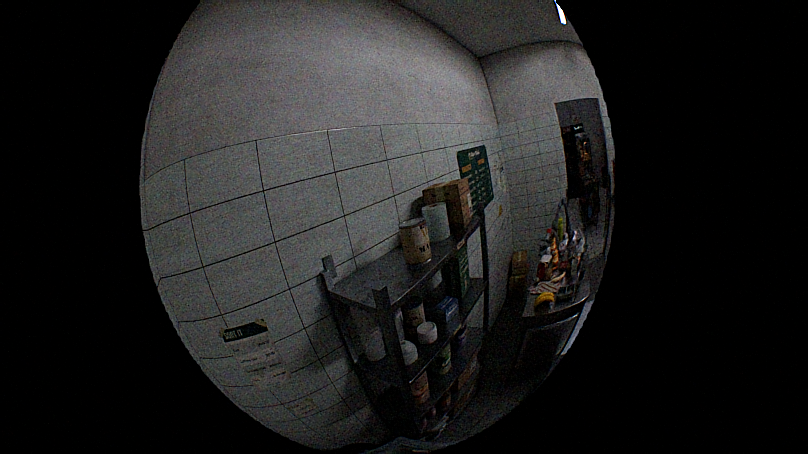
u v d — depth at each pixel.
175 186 0.422
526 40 1.952
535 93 2.218
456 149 1.640
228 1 0.503
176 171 0.428
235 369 0.424
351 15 1.041
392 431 0.814
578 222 3.035
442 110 1.566
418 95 1.366
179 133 0.436
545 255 1.539
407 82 1.303
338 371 0.745
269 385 0.505
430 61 1.570
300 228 0.755
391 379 0.636
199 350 0.306
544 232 2.421
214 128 0.552
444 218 0.970
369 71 1.084
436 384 0.844
